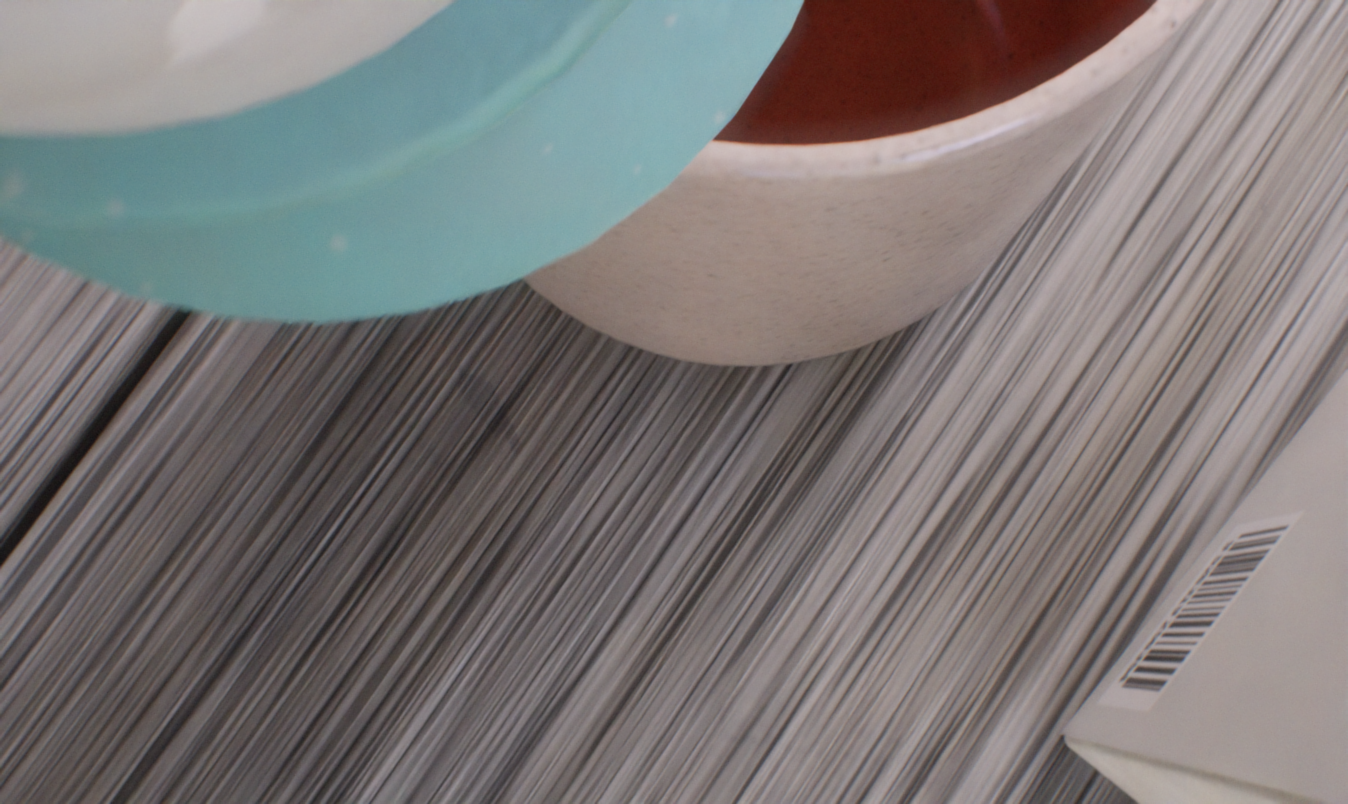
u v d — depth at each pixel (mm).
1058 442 177
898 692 172
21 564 176
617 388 179
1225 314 179
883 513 175
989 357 178
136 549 176
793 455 177
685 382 179
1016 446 177
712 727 171
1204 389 177
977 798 170
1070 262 180
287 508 177
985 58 183
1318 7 185
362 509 177
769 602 174
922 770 170
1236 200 181
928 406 178
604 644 173
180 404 179
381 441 178
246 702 173
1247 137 183
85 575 176
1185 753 129
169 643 174
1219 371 178
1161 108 184
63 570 176
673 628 174
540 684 173
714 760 171
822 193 103
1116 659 172
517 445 178
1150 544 174
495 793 171
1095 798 169
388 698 173
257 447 178
